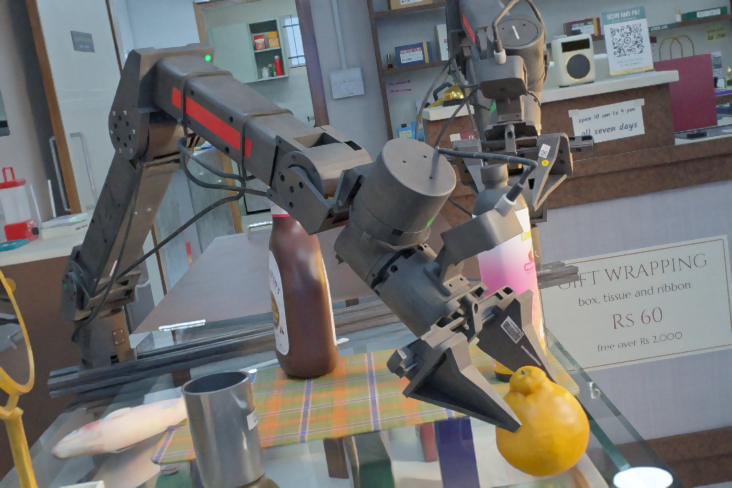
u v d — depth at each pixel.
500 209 0.669
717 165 2.306
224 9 10.651
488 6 1.226
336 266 1.678
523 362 0.739
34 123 3.866
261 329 1.207
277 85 10.794
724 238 2.354
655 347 2.395
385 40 4.594
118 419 0.878
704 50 4.642
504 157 0.666
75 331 1.121
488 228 0.659
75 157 3.777
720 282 2.372
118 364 1.121
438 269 0.715
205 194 7.207
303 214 0.752
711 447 2.424
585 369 2.400
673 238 2.351
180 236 5.967
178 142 0.852
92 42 4.187
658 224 2.344
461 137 2.268
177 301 1.593
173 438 0.901
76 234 3.117
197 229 6.679
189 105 0.856
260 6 10.656
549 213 2.332
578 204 2.331
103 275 1.069
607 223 2.340
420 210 0.690
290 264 0.994
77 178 3.765
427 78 4.629
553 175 1.007
